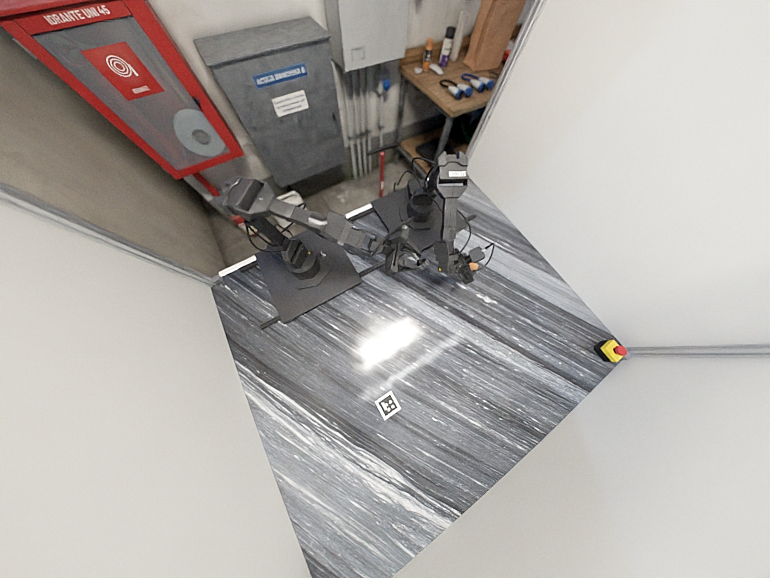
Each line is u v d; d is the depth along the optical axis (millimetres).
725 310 552
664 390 602
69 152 846
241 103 1008
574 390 775
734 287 520
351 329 819
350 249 949
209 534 394
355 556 577
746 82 386
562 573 386
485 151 987
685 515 360
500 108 828
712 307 572
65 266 399
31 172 667
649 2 435
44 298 346
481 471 669
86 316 393
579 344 842
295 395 724
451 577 485
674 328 671
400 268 582
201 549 369
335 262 892
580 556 393
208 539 388
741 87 393
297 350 780
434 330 835
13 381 272
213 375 626
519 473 642
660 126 506
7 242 334
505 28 1310
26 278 336
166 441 414
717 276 538
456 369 784
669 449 465
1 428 244
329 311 841
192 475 425
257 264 889
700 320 606
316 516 606
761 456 367
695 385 559
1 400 255
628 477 465
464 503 635
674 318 659
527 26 612
